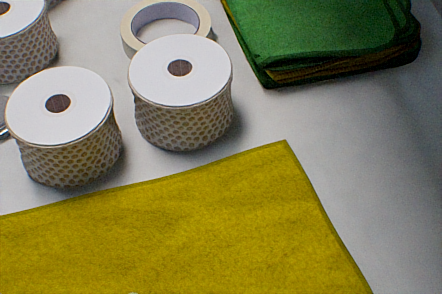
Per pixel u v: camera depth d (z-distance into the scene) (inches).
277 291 20.96
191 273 21.42
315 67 26.37
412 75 27.37
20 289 21.08
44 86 23.56
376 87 26.94
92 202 23.22
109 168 24.19
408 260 21.73
